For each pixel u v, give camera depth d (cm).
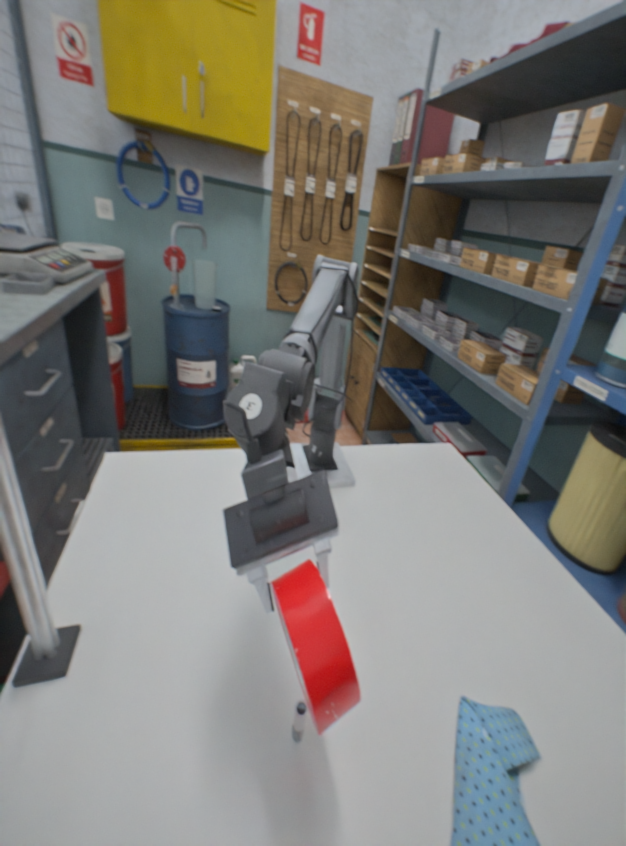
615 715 53.1
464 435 164.5
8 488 36.0
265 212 220.7
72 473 116.2
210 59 164.8
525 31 163.7
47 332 99.3
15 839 34.0
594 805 43.7
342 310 70.2
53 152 180.8
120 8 149.9
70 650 46.7
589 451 99.2
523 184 124.8
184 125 171.4
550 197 139.4
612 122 97.8
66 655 46.2
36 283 104.9
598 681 57.0
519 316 166.9
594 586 97.3
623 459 90.8
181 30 158.1
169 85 164.1
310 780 41.1
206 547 65.4
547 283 110.9
